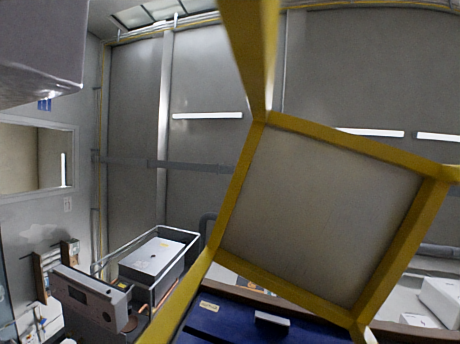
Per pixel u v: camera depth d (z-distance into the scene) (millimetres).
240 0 92
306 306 401
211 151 2504
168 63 2513
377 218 372
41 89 425
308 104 2062
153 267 876
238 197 472
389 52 1739
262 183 449
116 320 502
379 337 386
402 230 346
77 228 2702
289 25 1826
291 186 427
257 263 468
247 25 112
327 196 403
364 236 383
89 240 2922
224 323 425
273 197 443
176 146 2679
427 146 1698
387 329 385
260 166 448
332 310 383
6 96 454
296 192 425
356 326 356
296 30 1809
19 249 1963
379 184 366
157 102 2435
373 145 337
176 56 2573
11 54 307
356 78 1875
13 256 1903
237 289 524
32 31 335
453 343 327
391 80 1761
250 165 456
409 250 326
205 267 395
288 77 1878
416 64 1662
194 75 2503
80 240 2762
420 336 355
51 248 2334
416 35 1626
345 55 1888
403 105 1745
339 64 1918
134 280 864
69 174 2585
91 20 2288
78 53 446
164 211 2796
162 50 2354
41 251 2209
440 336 344
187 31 2488
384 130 1787
